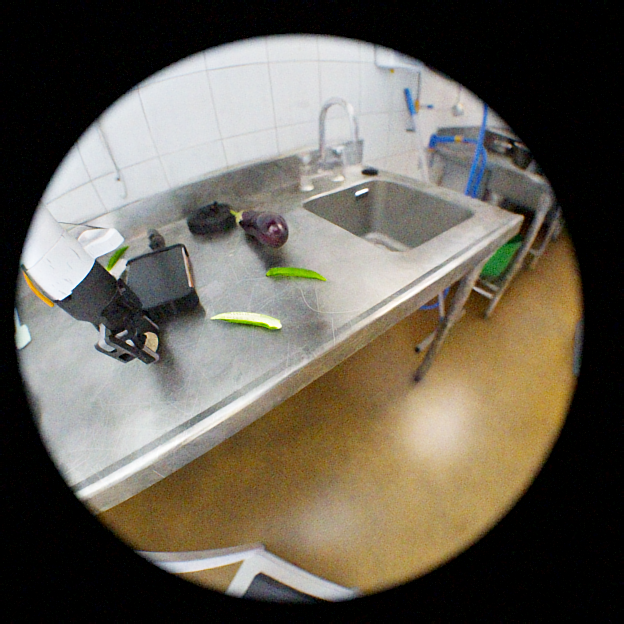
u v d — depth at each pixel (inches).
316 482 39.60
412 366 53.13
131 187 25.84
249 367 14.52
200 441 12.25
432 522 33.60
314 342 15.39
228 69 23.71
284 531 34.93
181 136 25.71
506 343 54.63
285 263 21.56
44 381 14.66
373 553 31.79
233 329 16.69
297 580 26.32
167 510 37.37
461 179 65.23
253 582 23.75
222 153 29.42
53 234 8.85
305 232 25.07
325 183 34.73
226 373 14.35
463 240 22.19
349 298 17.88
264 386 13.29
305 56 26.80
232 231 26.56
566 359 49.26
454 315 35.62
